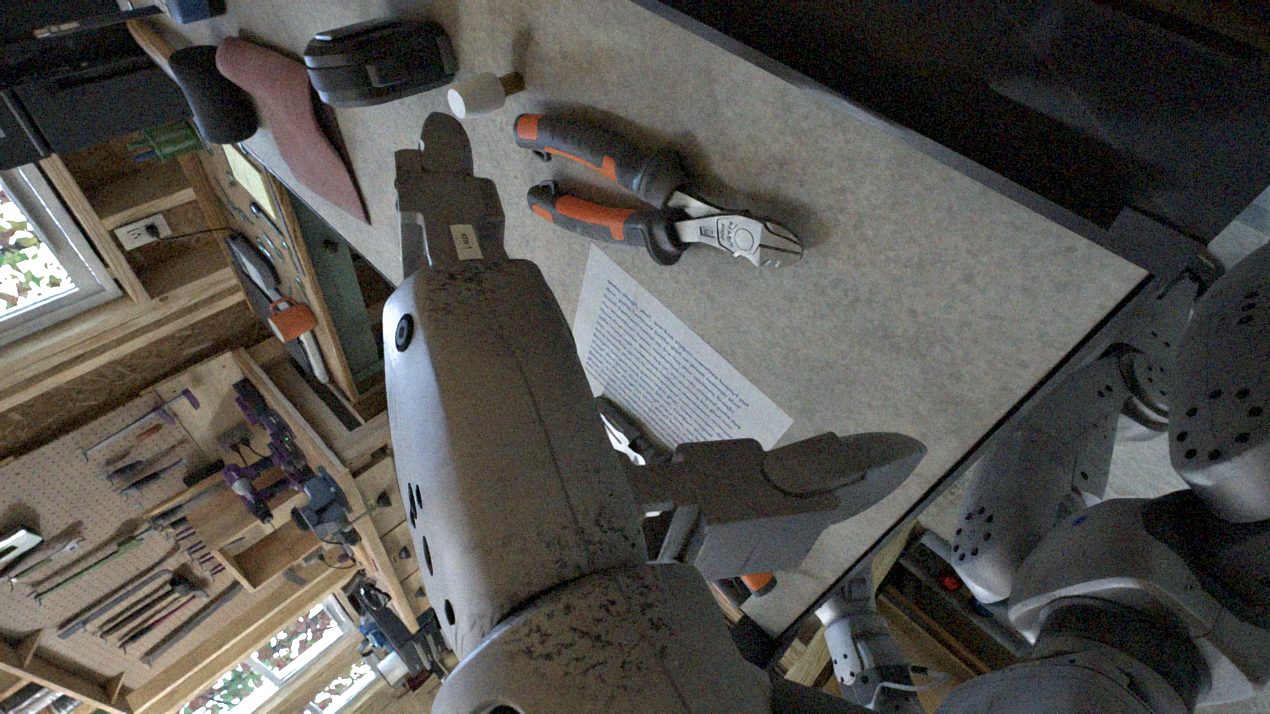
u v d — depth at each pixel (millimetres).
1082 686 342
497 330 131
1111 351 831
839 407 331
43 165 1472
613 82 322
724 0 249
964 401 277
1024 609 469
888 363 294
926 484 317
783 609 482
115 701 2672
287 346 1989
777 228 281
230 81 690
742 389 378
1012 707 360
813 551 415
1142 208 190
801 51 232
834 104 238
